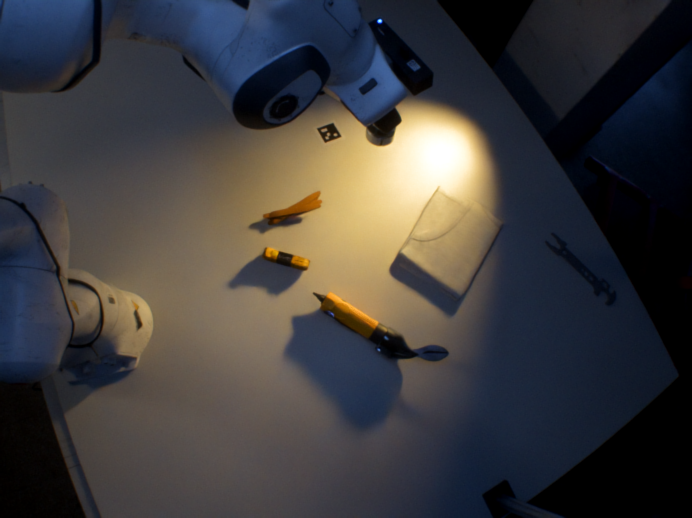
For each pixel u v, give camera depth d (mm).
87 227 825
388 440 756
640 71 1102
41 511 1239
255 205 884
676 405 1645
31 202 439
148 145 904
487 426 784
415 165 964
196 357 767
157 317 783
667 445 1577
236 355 778
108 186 860
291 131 957
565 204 982
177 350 767
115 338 659
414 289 862
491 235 904
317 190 913
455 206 926
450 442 766
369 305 840
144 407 725
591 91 1098
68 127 898
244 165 913
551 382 827
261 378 769
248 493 697
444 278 859
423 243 881
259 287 826
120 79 958
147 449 700
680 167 2143
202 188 884
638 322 899
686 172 2138
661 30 885
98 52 251
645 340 885
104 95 938
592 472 1510
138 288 797
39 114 902
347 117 988
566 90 1165
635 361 864
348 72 434
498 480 750
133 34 361
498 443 774
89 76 953
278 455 726
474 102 1055
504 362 831
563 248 935
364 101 449
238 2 409
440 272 863
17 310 397
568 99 1172
